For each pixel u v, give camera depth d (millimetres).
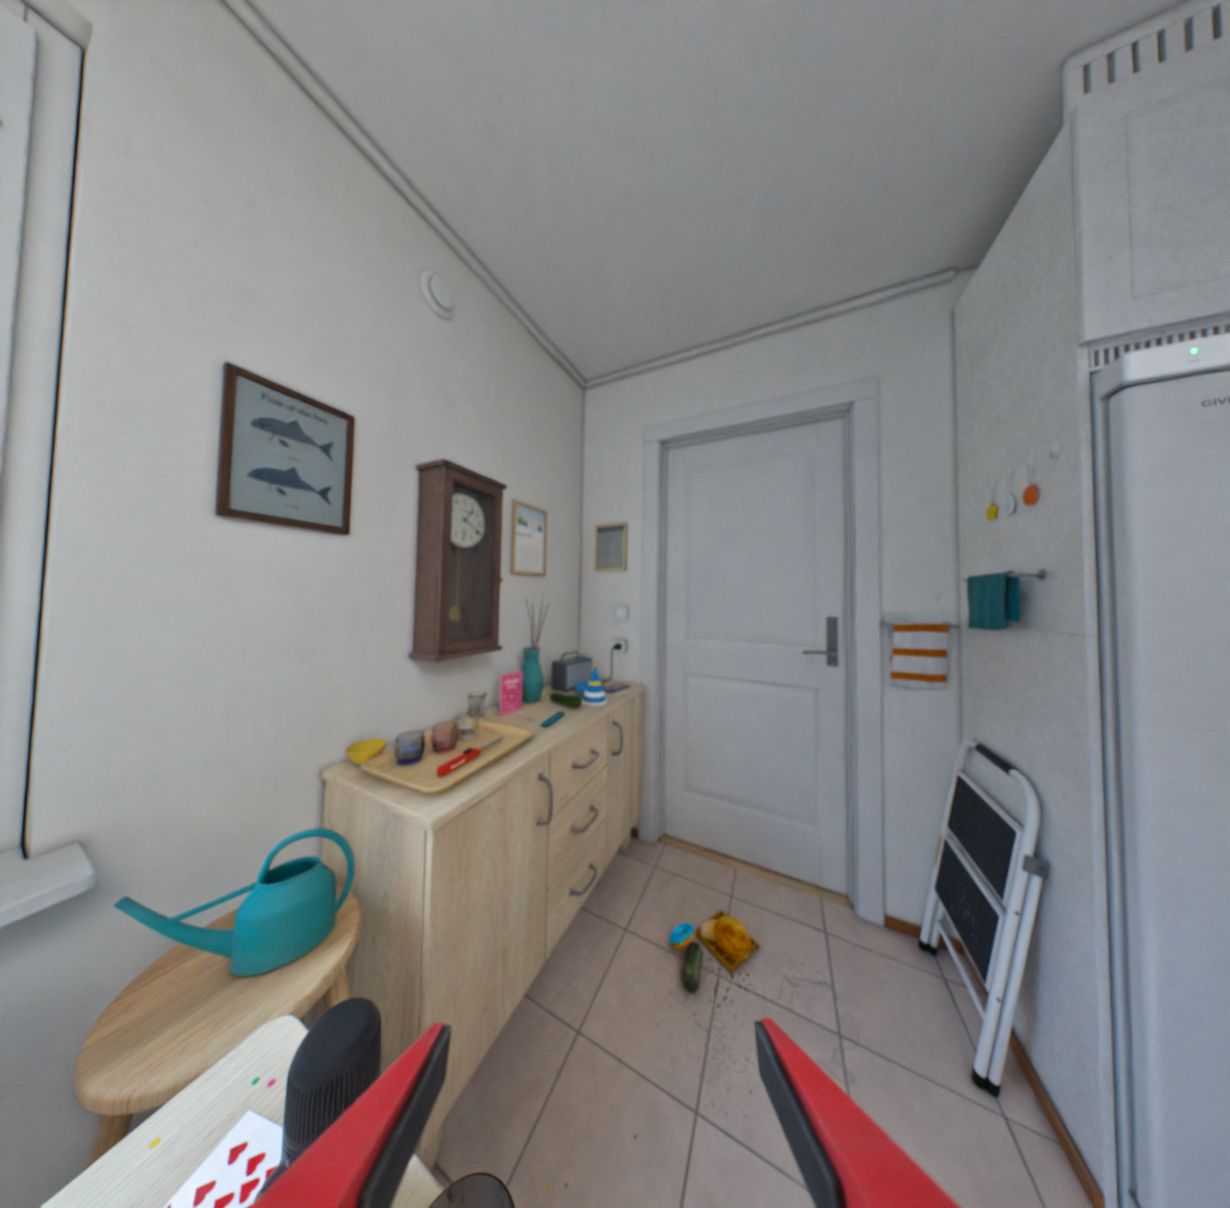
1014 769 944
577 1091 859
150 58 631
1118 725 702
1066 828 786
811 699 1523
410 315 1075
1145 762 647
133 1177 293
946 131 909
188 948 587
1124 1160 679
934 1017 1025
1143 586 656
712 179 1022
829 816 1468
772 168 994
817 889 1465
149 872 629
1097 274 735
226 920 638
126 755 607
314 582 853
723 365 1671
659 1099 848
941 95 845
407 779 810
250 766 749
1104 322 728
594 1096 851
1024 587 921
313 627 851
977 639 1139
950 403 1289
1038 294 870
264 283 770
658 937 1252
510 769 872
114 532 596
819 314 1471
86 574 572
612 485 1918
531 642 1599
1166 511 647
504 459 1443
